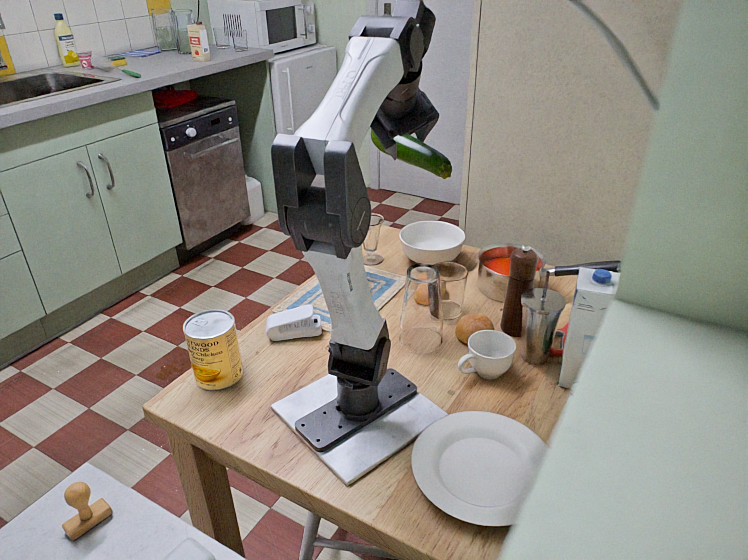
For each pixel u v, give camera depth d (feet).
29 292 6.993
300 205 2.106
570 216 4.478
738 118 0.655
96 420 6.345
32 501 5.439
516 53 4.136
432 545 2.328
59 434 6.174
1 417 6.410
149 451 5.948
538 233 4.682
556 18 3.899
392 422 2.880
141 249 8.290
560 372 3.088
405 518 2.438
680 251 0.754
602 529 0.511
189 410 3.018
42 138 6.663
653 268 0.782
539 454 2.652
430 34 2.636
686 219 0.732
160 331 7.771
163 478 5.648
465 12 9.489
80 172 7.177
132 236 8.097
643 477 0.559
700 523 0.515
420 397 3.032
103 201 7.559
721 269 0.738
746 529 0.509
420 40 2.424
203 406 3.042
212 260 9.462
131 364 7.175
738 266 0.726
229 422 2.939
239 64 8.861
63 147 6.907
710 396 0.655
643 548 0.495
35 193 6.753
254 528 5.154
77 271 7.486
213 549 2.329
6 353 7.156
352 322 2.532
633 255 0.789
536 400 3.041
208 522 3.443
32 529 2.421
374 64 2.191
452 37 9.786
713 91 0.656
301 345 3.484
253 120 10.256
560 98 4.120
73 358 7.295
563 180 4.378
